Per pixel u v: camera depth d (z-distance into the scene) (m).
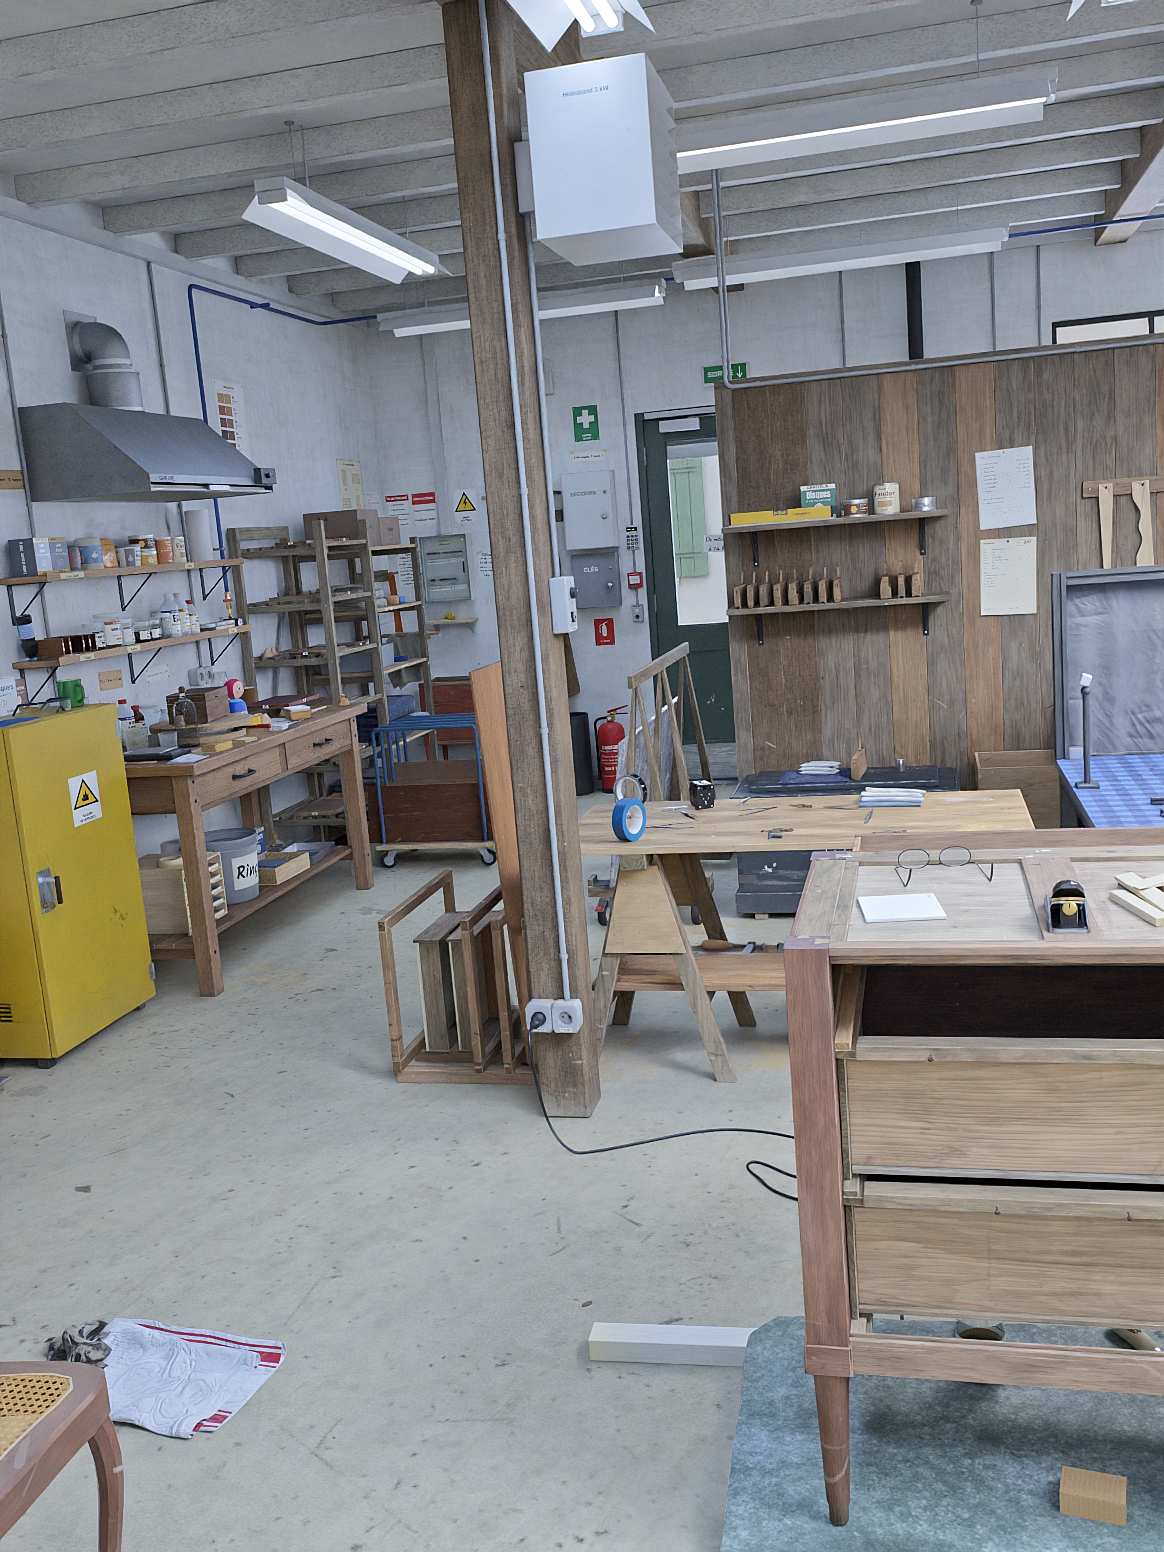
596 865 6.573
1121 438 5.299
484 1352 2.711
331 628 6.544
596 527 8.129
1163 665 4.352
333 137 4.841
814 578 5.664
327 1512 2.299
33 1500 1.755
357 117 4.783
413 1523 2.256
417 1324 2.828
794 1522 2.090
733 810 4.144
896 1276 2.039
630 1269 2.969
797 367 7.825
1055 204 6.964
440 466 8.376
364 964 5.307
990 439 5.409
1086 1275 1.972
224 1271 3.103
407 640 8.017
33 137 4.494
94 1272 3.147
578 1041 3.707
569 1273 2.973
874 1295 2.053
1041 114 4.283
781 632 5.736
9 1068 4.502
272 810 6.969
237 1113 3.980
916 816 3.864
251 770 5.365
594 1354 2.653
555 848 3.604
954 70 4.817
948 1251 2.013
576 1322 2.788
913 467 5.495
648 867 3.840
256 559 6.905
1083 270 7.395
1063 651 4.359
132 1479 2.424
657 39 3.994
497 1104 3.891
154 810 4.995
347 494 8.031
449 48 3.317
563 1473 2.345
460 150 3.354
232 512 6.683
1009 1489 2.123
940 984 2.417
